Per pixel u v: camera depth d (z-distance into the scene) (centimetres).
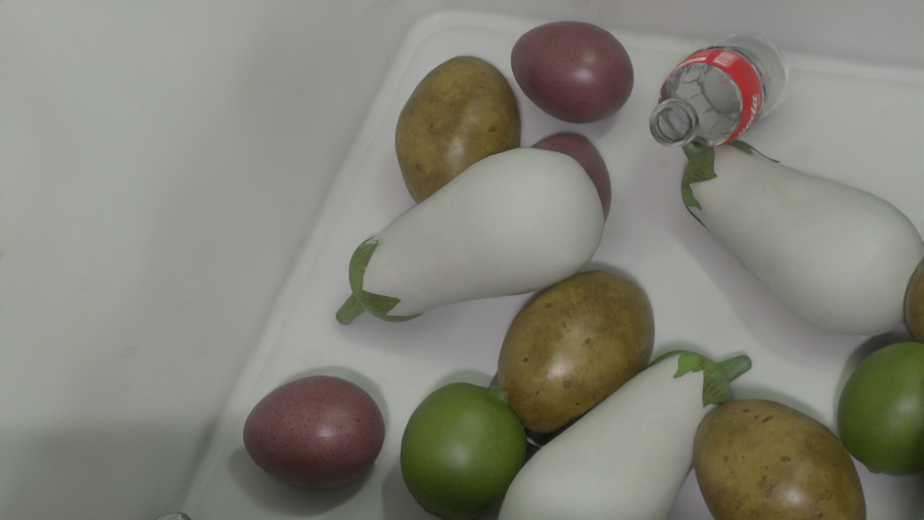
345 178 117.7
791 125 114.2
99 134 93.9
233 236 107.0
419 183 110.7
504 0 122.3
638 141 115.6
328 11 113.9
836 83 115.6
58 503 94.6
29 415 91.4
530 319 100.7
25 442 91.4
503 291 102.7
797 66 116.9
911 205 109.1
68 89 91.1
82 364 95.0
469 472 97.8
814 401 102.4
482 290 103.1
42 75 89.0
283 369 110.0
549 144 109.3
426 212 104.0
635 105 117.4
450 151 109.5
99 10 92.5
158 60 97.8
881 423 94.9
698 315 107.1
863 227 99.2
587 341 99.5
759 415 94.7
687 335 106.5
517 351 100.3
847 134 113.1
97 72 93.1
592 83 112.8
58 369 93.2
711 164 107.0
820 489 92.0
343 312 110.2
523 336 100.4
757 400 96.1
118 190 96.0
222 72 103.7
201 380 105.8
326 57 114.4
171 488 104.3
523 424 101.3
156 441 102.3
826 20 114.2
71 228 92.7
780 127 114.3
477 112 109.9
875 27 113.3
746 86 104.8
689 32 118.8
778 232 101.8
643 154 114.9
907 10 111.4
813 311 100.9
